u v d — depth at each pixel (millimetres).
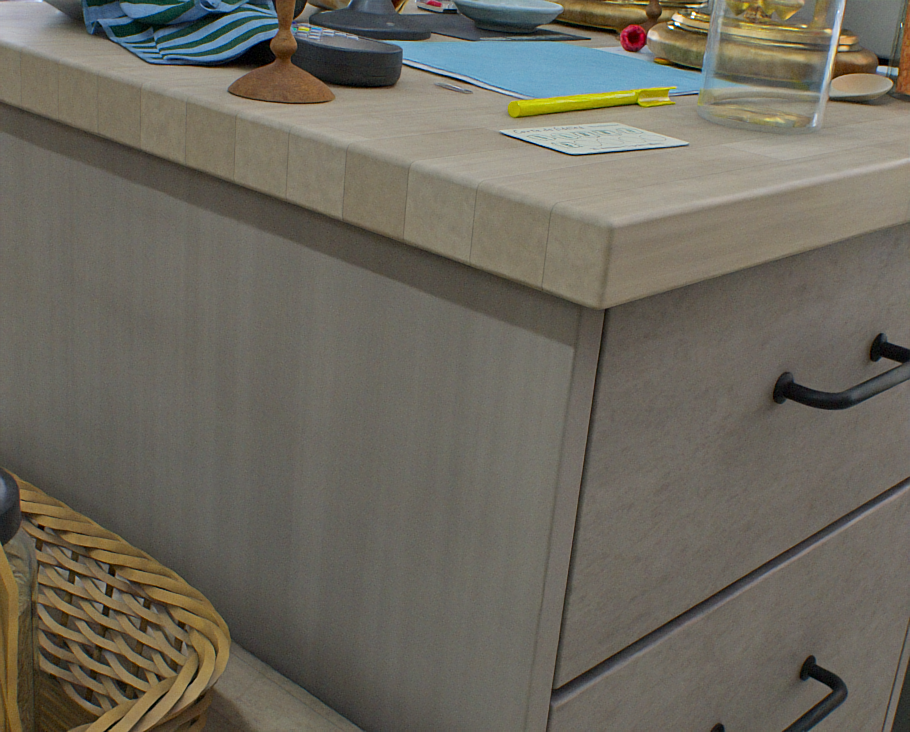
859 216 707
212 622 637
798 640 890
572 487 614
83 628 716
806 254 719
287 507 745
